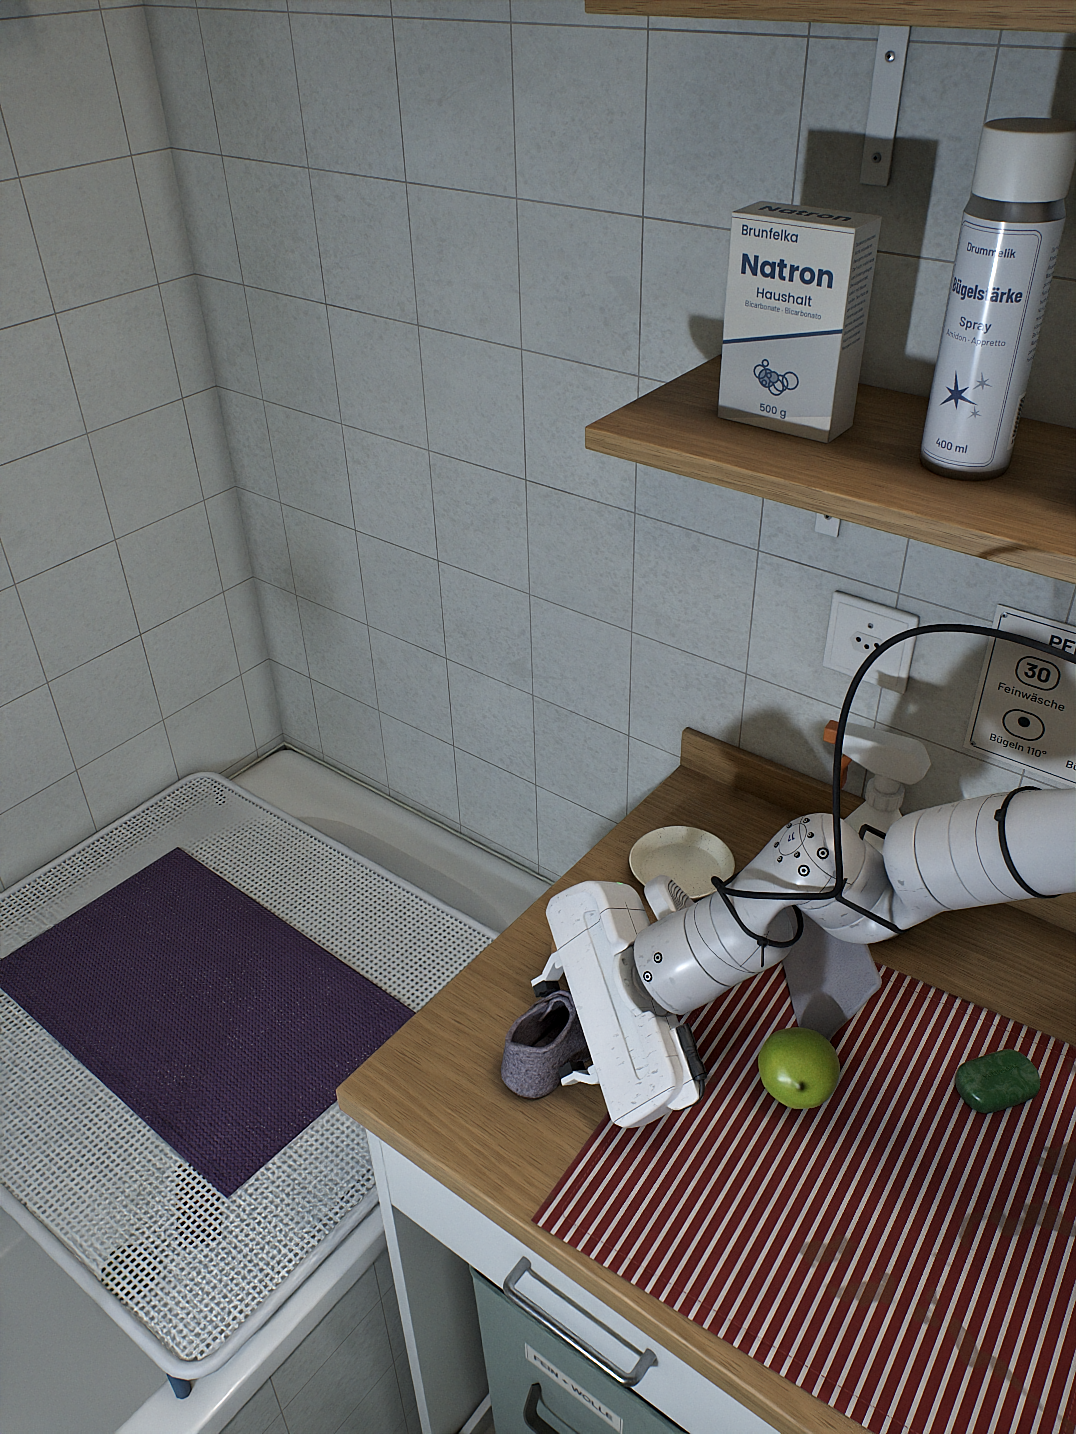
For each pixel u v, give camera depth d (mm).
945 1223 891
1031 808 694
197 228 1458
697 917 885
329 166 1271
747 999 1074
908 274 940
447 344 1290
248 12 1238
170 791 1766
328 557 1622
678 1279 860
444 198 1195
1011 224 737
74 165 1330
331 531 1589
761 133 959
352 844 1790
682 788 1330
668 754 1387
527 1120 976
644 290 1100
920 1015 1054
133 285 1441
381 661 1664
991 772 1119
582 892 974
